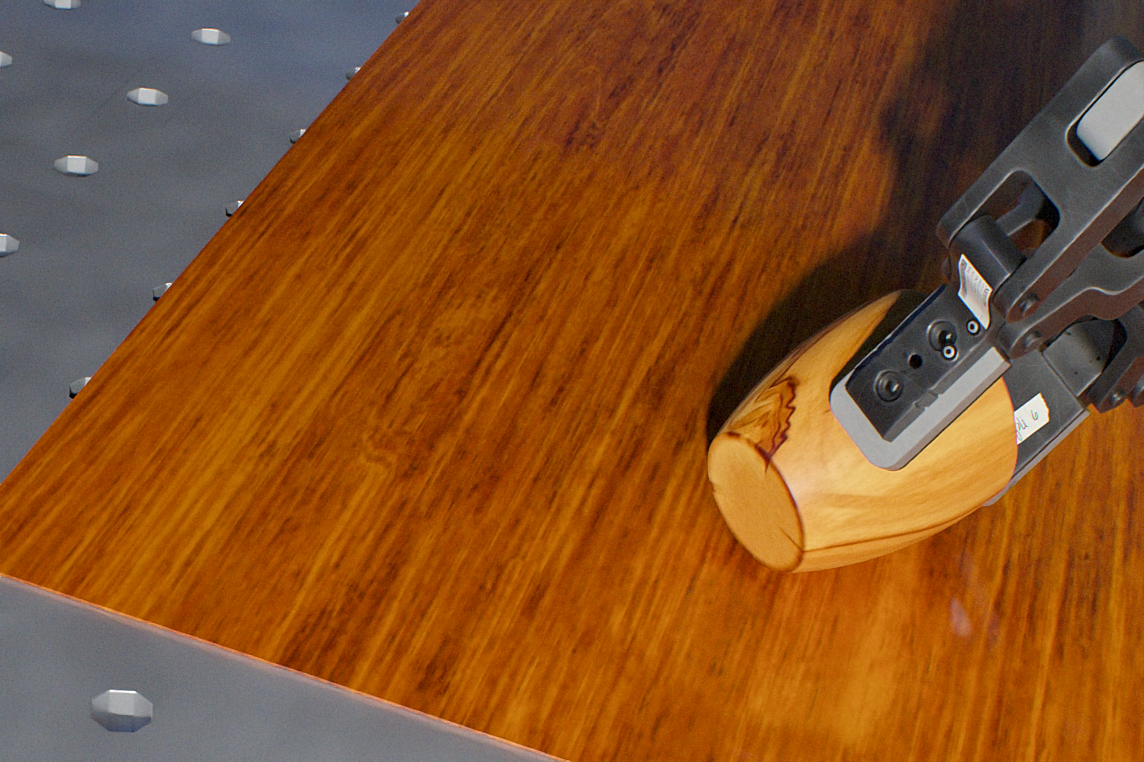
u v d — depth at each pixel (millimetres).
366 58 704
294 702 469
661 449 547
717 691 479
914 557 521
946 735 473
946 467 486
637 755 462
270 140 656
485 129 671
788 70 728
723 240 631
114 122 658
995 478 497
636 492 532
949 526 532
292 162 644
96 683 469
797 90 716
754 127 690
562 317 590
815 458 483
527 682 477
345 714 467
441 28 725
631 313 595
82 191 625
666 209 642
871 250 636
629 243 624
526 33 728
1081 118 416
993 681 488
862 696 481
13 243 603
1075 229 417
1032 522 537
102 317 575
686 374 574
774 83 718
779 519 494
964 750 469
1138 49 788
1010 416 490
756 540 507
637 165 662
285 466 530
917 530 496
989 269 431
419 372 564
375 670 477
